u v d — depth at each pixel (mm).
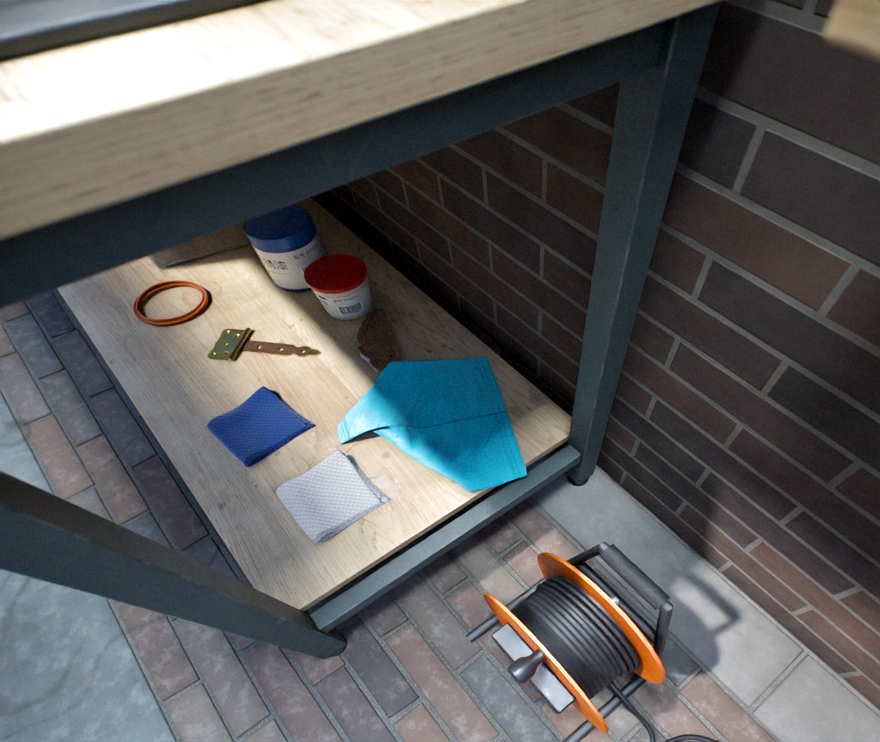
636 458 872
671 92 366
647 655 613
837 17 115
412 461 831
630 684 791
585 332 624
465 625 852
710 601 875
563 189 596
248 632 568
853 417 490
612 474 985
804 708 789
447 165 749
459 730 767
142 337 968
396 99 233
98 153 184
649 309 613
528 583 887
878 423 473
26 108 177
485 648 833
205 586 454
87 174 186
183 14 214
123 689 791
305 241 958
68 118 174
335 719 776
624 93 383
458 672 813
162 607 436
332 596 872
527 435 861
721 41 375
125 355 944
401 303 1024
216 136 201
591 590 621
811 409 522
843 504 572
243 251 1104
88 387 1101
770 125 385
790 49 347
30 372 1126
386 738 760
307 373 926
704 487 767
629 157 415
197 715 773
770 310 486
